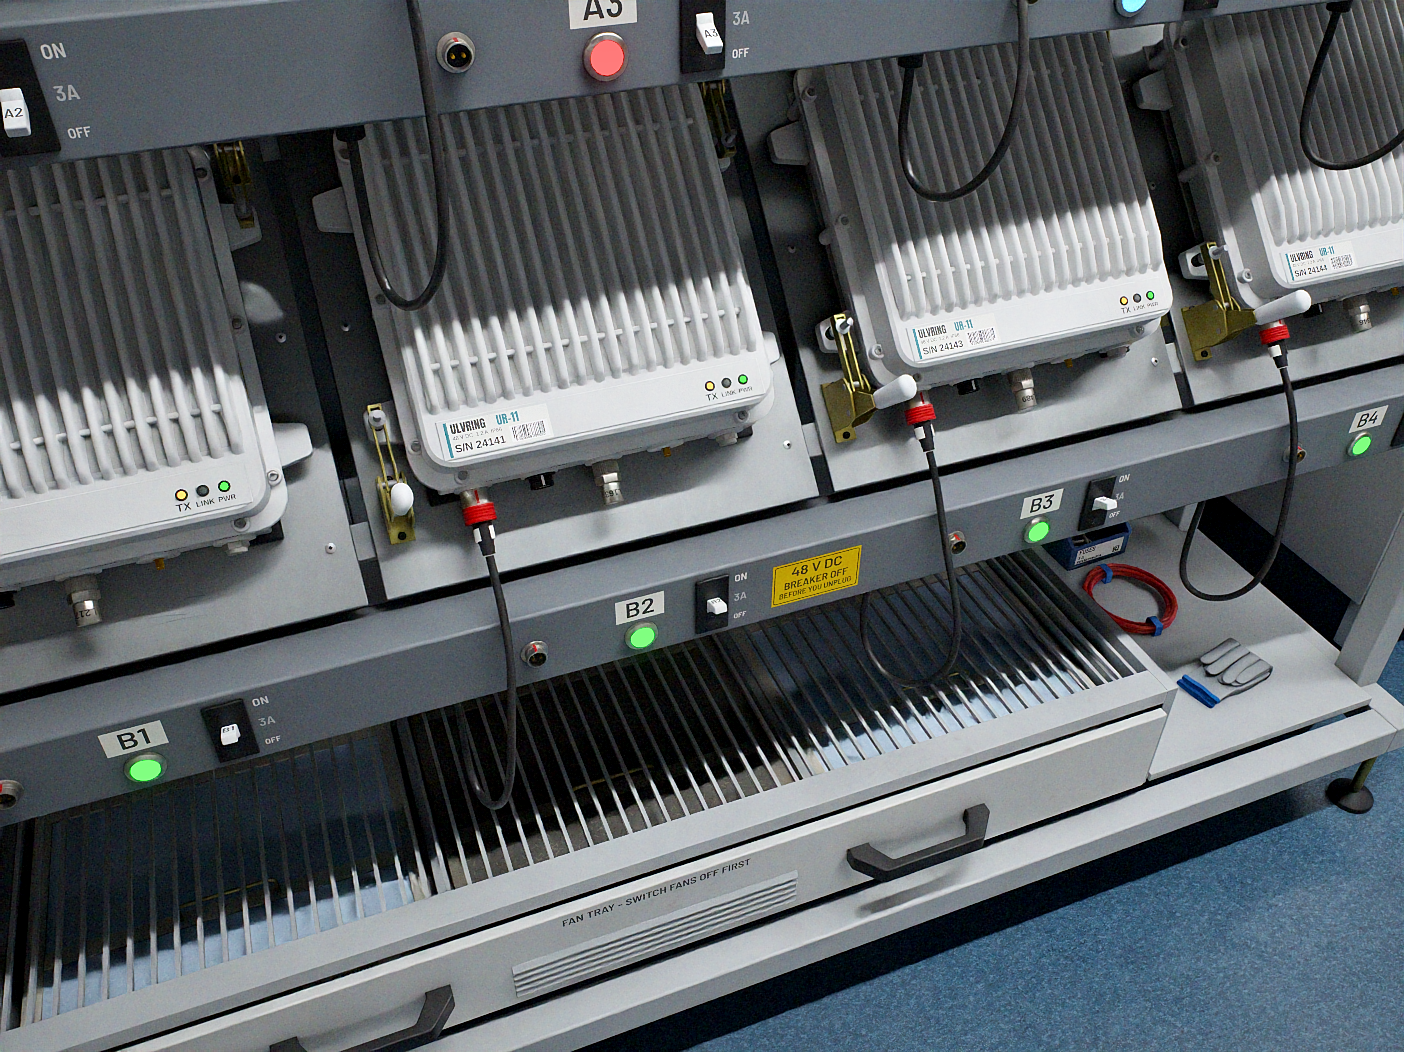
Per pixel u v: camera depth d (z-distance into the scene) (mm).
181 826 1226
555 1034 1167
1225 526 2077
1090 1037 1338
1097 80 1038
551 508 967
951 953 1422
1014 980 1394
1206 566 1707
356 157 730
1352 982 1391
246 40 646
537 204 889
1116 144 1034
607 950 1166
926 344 976
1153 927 1449
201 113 659
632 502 986
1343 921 1456
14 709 855
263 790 1263
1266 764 1435
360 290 945
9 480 773
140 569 879
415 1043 1072
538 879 1114
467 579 943
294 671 885
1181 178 1151
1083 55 1033
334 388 1181
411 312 852
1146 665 1338
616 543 979
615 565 982
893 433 1058
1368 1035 1340
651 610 979
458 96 705
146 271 807
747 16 741
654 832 1157
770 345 1008
